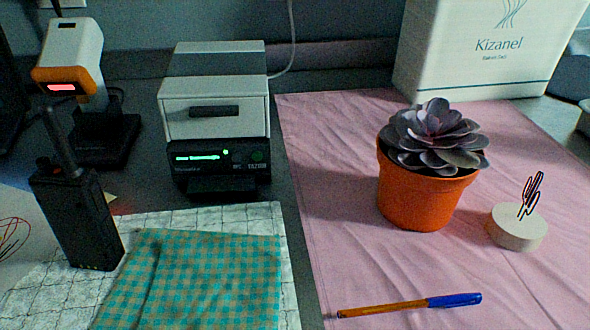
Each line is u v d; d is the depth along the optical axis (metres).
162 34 0.776
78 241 0.388
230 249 0.430
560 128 0.651
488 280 0.412
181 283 0.400
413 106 0.486
